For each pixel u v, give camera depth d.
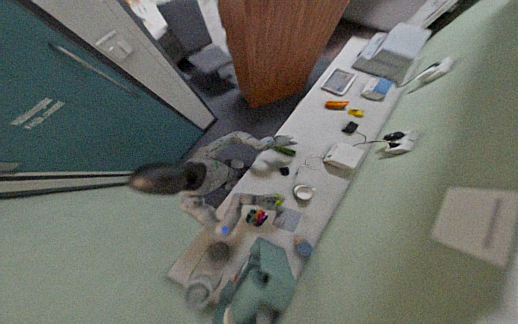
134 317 0.413
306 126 0.742
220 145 0.495
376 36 0.807
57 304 0.373
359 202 0.539
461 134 0.384
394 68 0.756
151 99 0.852
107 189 0.971
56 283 0.411
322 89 0.807
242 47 0.920
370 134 0.730
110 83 0.641
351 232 0.482
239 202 0.442
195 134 1.515
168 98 0.946
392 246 0.352
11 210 0.557
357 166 0.684
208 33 1.334
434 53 0.778
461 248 0.256
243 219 0.618
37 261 0.440
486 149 0.318
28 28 0.406
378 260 0.358
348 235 0.484
